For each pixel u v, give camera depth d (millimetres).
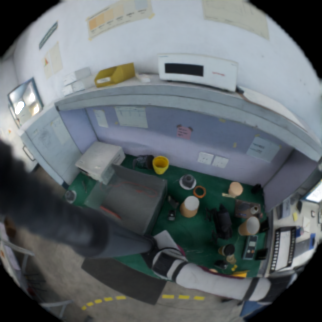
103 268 882
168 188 740
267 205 503
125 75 396
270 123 208
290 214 403
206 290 109
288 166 367
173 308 499
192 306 482
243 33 150
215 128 520
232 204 607
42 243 933
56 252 905
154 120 634
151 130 696
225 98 237
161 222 601
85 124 816
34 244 862
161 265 225
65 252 943
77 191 763
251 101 203
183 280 152
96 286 687
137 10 198
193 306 479
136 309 500
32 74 616
